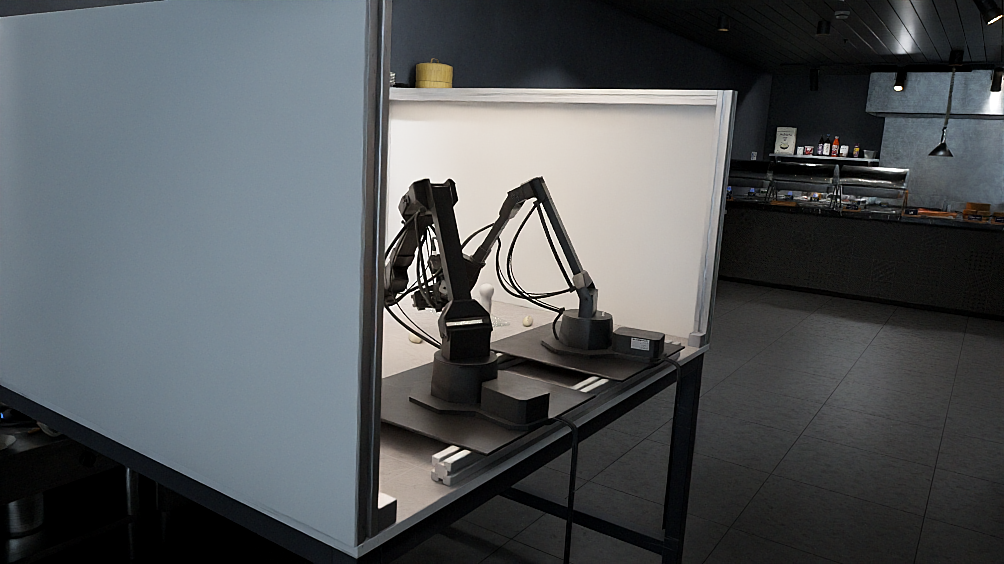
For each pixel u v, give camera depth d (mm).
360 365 931
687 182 2120
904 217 7199
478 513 2794
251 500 1096
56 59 1249
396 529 1041
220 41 1003
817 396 4412
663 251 2186
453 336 1383
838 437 3772
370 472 982
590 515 2369
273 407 1031
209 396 1114
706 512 2902
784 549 2659
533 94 2334
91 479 2877
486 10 4543
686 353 2013
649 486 3100
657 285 2209
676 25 6586
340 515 979
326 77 899
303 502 1019
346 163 897
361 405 944
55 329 1363
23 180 1365
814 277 7752
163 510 2376
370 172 897
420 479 1179
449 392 1371
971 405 4405
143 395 1219
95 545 2443
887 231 7322
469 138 2530
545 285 2428
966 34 6233
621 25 6089
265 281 1009
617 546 2616
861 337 5977
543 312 2413
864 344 5750
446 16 4239
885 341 5887
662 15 6145
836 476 3302
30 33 1288
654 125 2156
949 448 3708
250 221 1012
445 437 1234
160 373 1183
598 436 3609
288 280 982
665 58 6943
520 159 2426
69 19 1211
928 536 2811
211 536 2535
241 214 1021
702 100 2029
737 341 5622
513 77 4892
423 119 2633
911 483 3273
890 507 3032
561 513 2430
